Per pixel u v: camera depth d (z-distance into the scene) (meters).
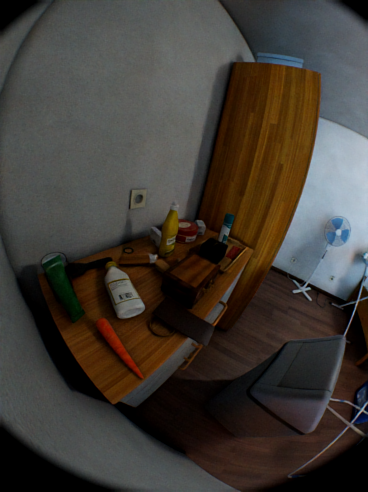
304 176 0.670
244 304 1.045
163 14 0.208
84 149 0.370
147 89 0.420
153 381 0.358
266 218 0.847
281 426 0.181
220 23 0.379
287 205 0.761
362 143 1.061
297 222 1.957
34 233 0.324
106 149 0.430
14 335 0.106
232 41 0.538
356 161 1.211
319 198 1.694
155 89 0.443
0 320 0.086
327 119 1.288
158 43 0.312
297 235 1.990
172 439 0.323
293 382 0.269
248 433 0.279
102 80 0.287
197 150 0.824
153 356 0.269
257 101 0.682
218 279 0.570
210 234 0.928
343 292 1.610
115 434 0.113
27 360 0.096
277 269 2.253
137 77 0.363
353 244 1.466
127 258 0.548
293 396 0.212
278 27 0.324
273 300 1.651
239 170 0.871
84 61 0.203
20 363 0.071
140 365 0.241
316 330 1.195
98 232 0.535
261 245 0.897
